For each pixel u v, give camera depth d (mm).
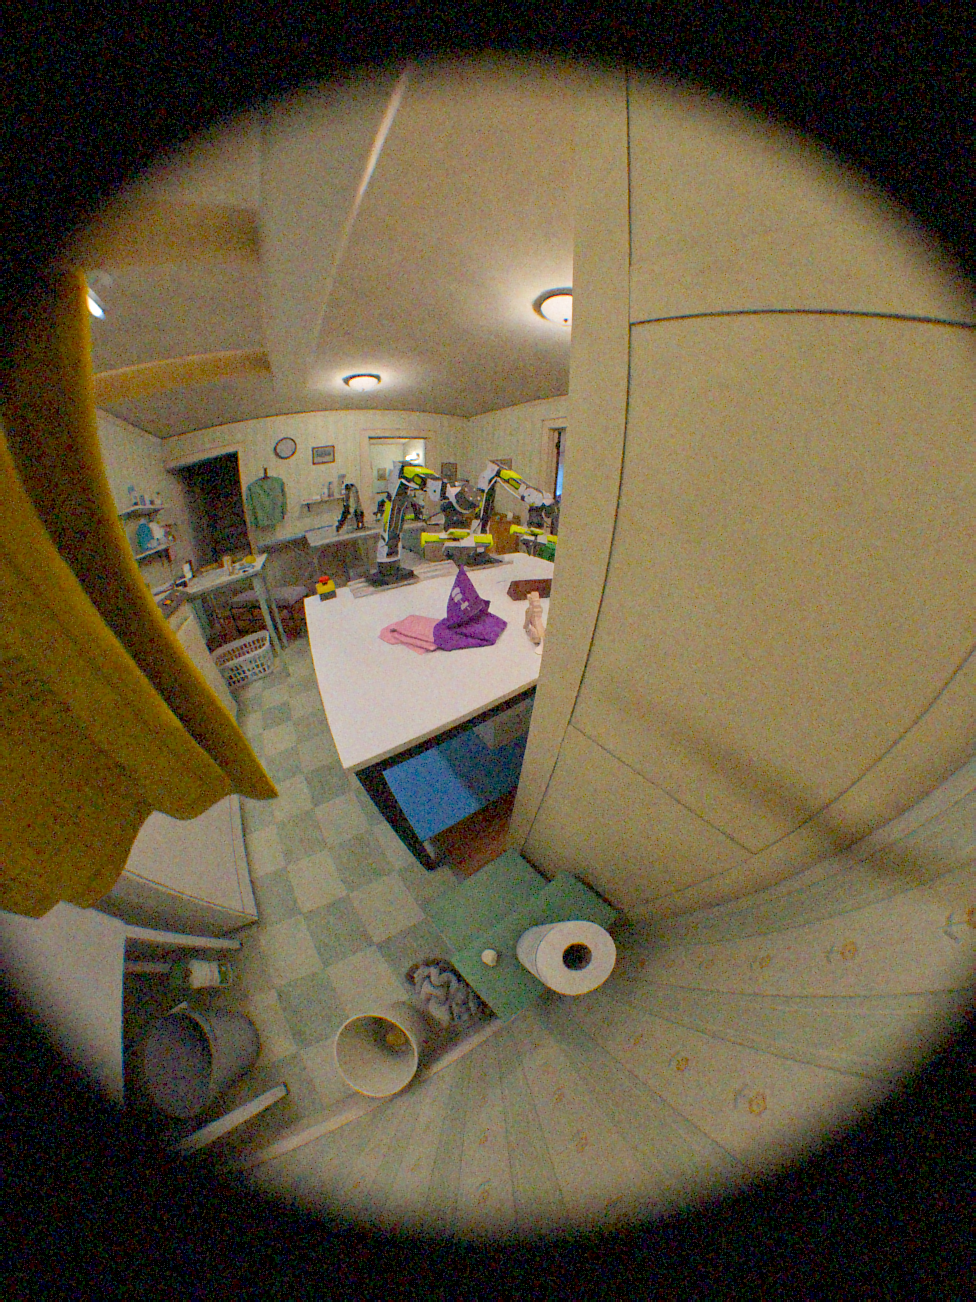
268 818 857
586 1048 119
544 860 685
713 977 117
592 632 328
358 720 455
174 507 1511
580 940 231
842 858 93
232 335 468
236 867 545
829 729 126
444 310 805
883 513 60
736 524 163
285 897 589
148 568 1109
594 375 189
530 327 987
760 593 165
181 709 60
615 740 352
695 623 225
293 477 2362
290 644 2129
